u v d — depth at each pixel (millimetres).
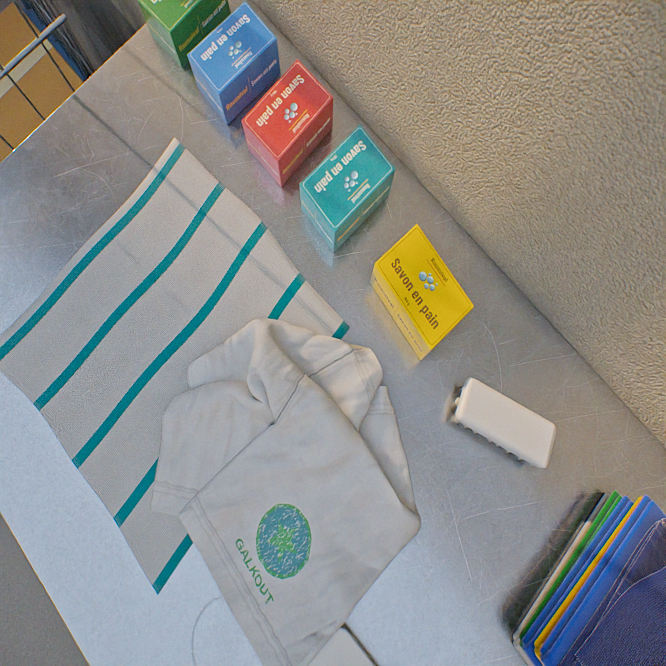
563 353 446
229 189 487
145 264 467
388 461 421
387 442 424
